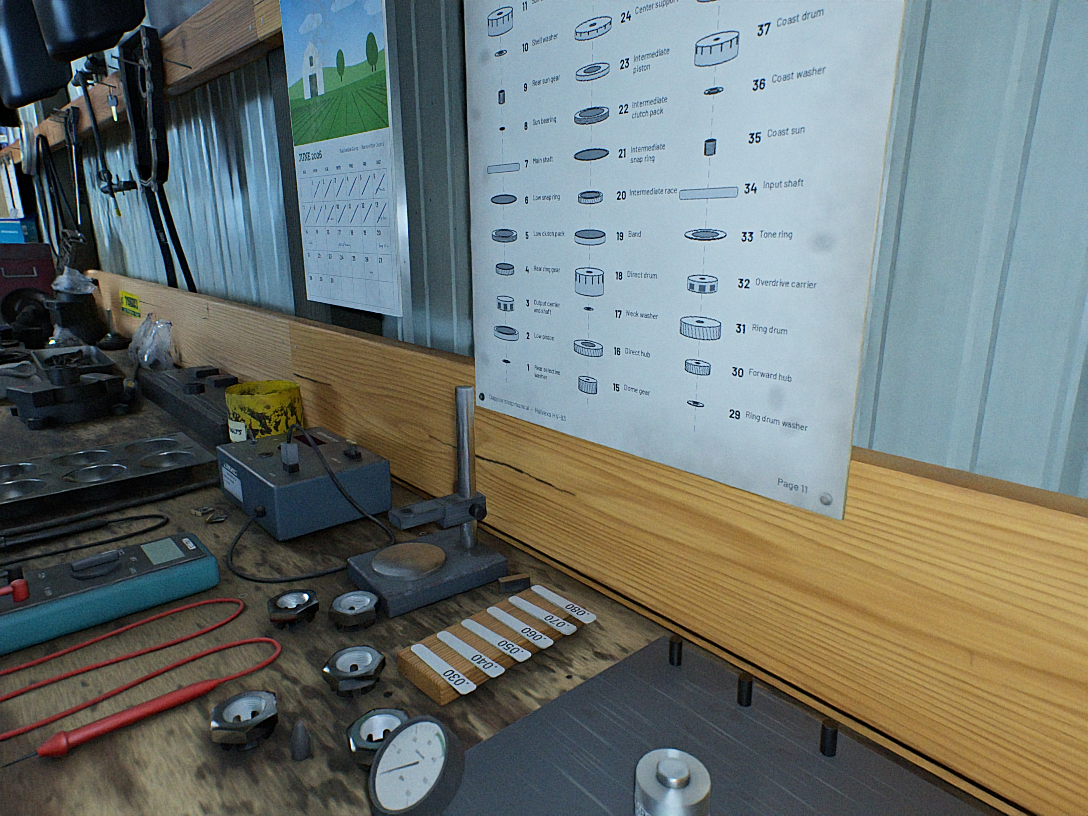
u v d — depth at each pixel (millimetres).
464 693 498
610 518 645
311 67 927
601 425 627
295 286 1209
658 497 595
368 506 834
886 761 437
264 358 1275
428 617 629
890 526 448
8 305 2263
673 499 582
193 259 1982
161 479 948
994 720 422
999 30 480
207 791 441
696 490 562
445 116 967
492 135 676
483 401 762
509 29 633
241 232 1648
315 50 911
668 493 586
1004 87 483
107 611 622
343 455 857
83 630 616
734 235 493
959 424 539
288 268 1481
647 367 574
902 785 419
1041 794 411
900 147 539
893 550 449
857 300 435
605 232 585
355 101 856
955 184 513
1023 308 494
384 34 784
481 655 542
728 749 445
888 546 451
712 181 499
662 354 560
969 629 424
